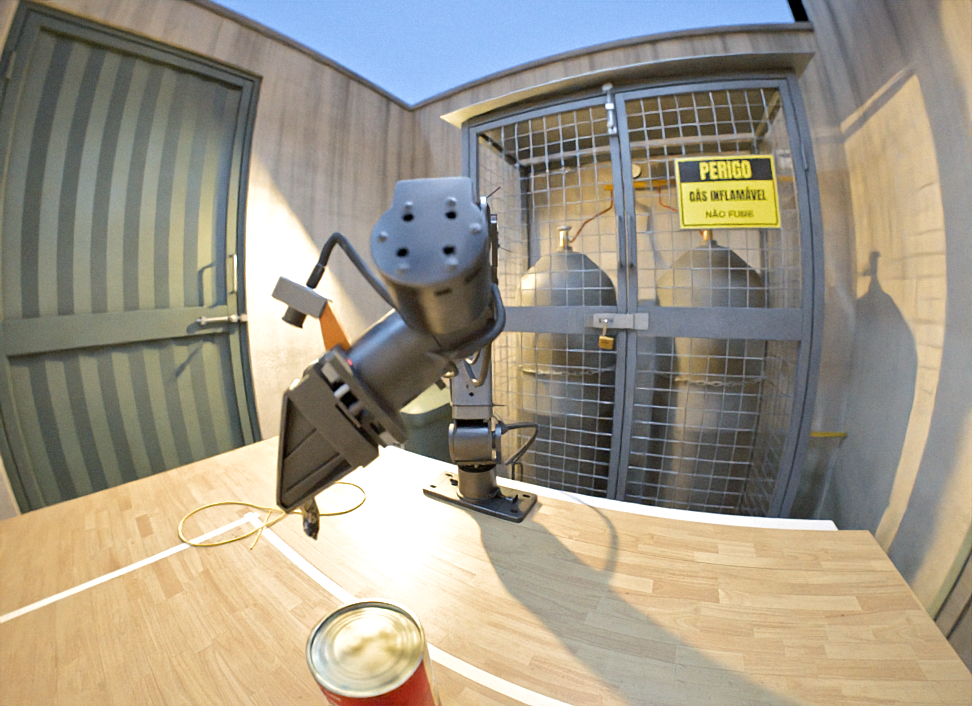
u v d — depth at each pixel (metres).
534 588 0.320
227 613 0.230
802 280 0.635
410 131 1.818
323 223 1.378
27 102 0.342
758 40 0.907
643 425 1.357
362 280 1.609
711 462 0.847
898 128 0.510
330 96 1.304
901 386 0.608
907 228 0.564
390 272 0.149
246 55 0.903
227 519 0.390
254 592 0.270
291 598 0.275
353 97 1.424
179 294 0.886
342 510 0.463
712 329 0.753
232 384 1.069
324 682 0.123
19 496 0.371
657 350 1.009
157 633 0.173
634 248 0.828
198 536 0.336
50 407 0.496
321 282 1.394
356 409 0.185
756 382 0.825
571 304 1.032
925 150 0.429
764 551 0.311
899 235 0.606
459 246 0.154
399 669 0.142
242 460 0.586
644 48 1.154
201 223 0.930
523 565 0.360
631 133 1.152
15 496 0.362
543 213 1.487
